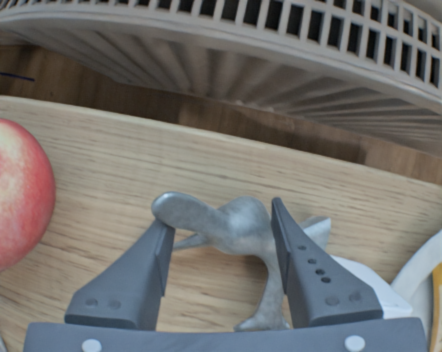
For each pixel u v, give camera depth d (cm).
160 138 21.3
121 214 21.9
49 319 22.8
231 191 22.0
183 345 9.2
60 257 22.1
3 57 89.0
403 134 58.5
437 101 23.7
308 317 10.8
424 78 23.1
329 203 22.3
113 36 27.8
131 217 21.9
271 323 20.9
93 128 21.1
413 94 24.0
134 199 21.8
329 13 22.1
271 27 22.9
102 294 11.5
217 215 17.8
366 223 22.7
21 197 15.4
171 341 9.4
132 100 93.2
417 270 21.6
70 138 21.1
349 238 22.7
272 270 20.5
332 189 22.2
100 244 22.1
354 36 23.1
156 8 22.1
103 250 22.2
